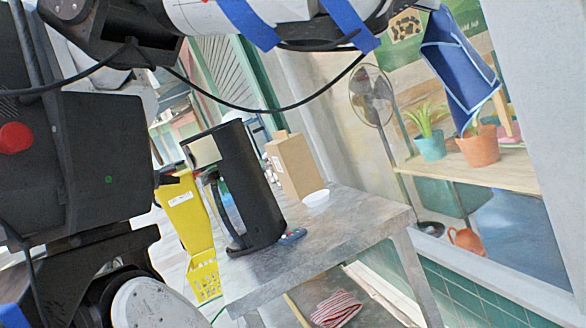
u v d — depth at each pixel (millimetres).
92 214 496
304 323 1659
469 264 1290
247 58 2289
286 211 1434
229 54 3828
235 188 1120
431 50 720
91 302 498
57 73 459
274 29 391
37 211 444
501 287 1121
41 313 430
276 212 1205
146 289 534
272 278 922
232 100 5072
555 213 859
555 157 769
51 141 468
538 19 679
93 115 501
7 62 451
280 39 403
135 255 622
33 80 434
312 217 1241
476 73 679
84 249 499
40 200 445
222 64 4552
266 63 2315
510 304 1133
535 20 685
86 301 498
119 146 531
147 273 576
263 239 1138
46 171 453
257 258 1090
